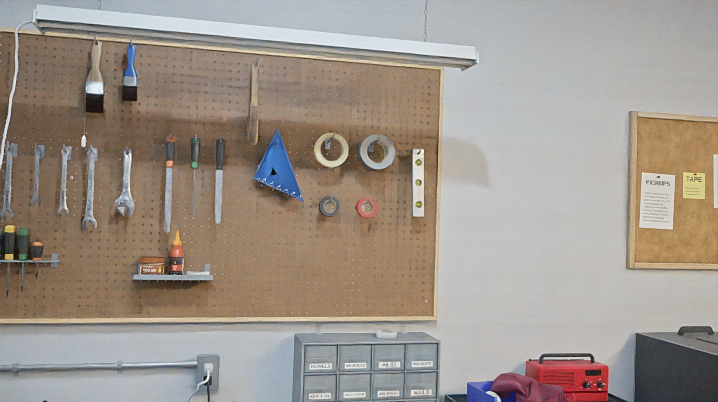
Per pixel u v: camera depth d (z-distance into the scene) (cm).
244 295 217.3
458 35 239.3
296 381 215.3
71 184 205.4
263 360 220.9
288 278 220.8
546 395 211.3
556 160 247.8
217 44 185.1
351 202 226.4
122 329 210.6
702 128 261.6
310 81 223.7
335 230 224.9
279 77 221.2
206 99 215.5
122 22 172.6
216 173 210.4
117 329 210.2
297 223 221.8
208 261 214.8
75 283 205.2
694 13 263.3
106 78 208.3
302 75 223.1
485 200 240.8
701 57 263.7
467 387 224.9
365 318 226.0
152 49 211.8
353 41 187.7
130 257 209.1
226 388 217.9
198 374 211.5
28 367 201.5
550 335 246.0
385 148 223.3
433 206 233.3
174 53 213.3
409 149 231.6
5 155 201.1
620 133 254.5
